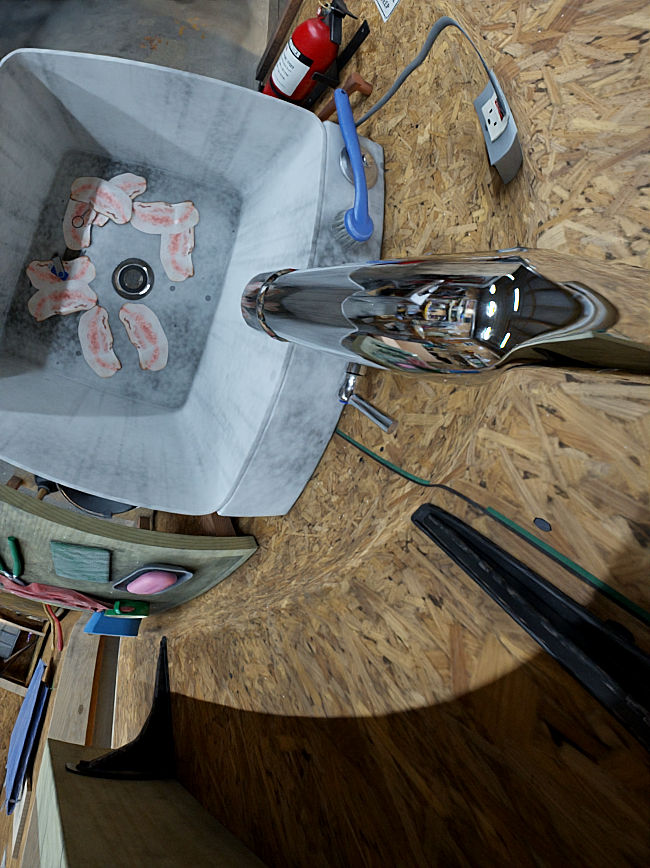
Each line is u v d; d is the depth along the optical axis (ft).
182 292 1.995
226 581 0.651
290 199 1.297
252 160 1.639
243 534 0.959
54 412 1.407
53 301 2.015
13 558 0.735
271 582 0.366
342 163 1.045
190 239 2.045
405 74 0.527
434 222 0.693
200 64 4.388
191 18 4.618
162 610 0.544
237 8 4.655
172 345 1.932
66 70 1.339
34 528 0.829
